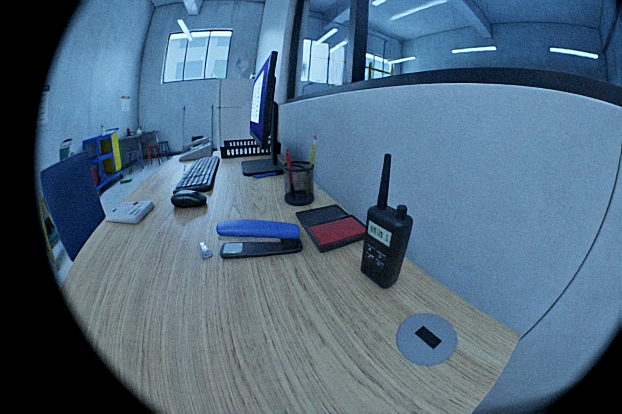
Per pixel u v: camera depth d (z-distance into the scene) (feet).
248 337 0.421
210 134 13.639
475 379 0.238
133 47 5.766
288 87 4.584
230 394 0.175
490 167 0.742
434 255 1.046
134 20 4.376
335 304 0.647
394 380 0.316
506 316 0.565
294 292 0.684
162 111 10.459
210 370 0.229
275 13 5.894
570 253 0.355
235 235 0.789
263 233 0.845
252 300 0.593
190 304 0.454
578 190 0.362
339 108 1.909
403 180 1.254
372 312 0.613
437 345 0.424
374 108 1.442
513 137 0.628
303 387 0.281
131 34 4.818
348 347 0.453
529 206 0.571
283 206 1.457
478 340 0.398
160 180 1.563
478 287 0.760
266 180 1.990
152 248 0.640
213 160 2.330
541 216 0.515
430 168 1.057
